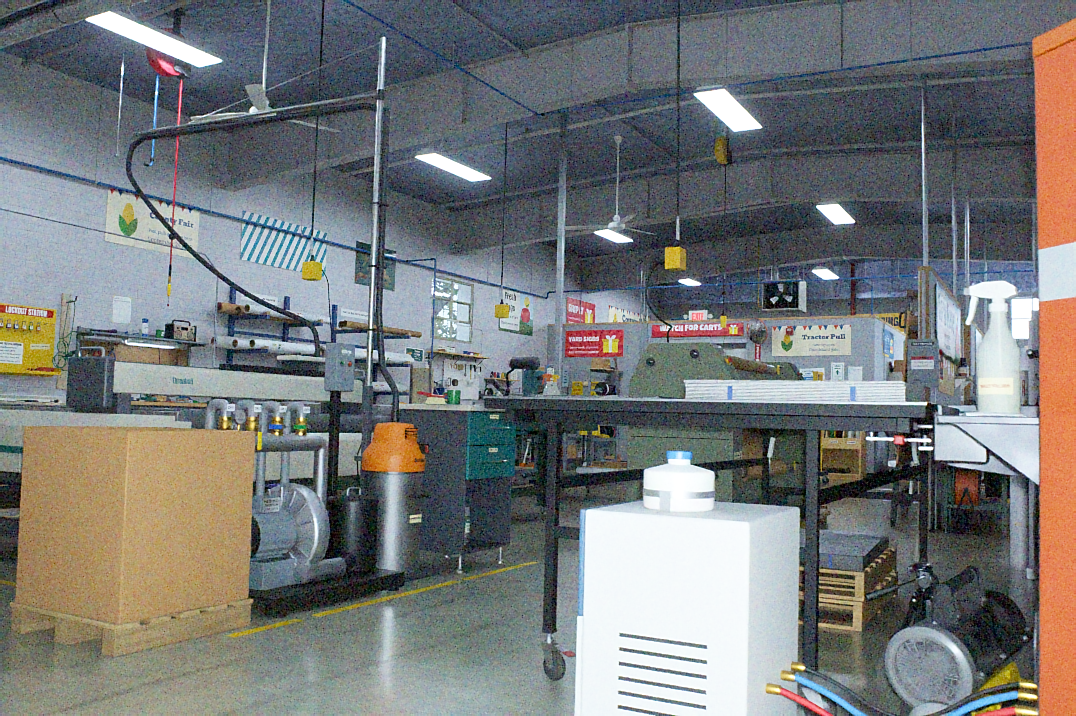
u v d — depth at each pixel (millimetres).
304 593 3959
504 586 4705
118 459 3219
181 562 3397
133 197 9924
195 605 3451
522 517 7957
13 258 8766
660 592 1926
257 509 4031
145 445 3264
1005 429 1761
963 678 2387
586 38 8790
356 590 4253
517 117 9210
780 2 7803
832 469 14765
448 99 9567
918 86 9495
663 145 12099
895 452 16135
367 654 3298
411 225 14241
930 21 7316
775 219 16343
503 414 5399
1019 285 19068
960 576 2608
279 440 4371
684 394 5988
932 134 11060
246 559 3678
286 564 4097
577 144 11969
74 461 3332
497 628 3766
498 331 16414
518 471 10776
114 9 6404
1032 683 1888
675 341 16706
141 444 3249
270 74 9448
